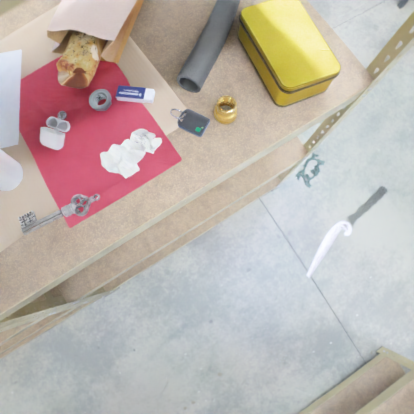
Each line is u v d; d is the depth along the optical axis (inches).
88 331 52.57
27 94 22.12
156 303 53.54
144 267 51.56
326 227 55.90
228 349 52.12
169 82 22.26
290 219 56.17
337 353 51.86
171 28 23.14
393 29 63.86
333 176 57.63
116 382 51.00
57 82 22.28
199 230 52.67
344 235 55.63
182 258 54.95
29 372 51.14
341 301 53.51
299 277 54.32
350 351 51.89
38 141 21.42
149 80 22.27
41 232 20.30
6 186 19.77
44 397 50.38
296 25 20.38
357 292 53.77
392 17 64.46
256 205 56.63
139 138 21.36
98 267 36.49
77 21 20.56
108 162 20.83
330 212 56.40
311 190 57.14
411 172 57.82
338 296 53.67
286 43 20.05
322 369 51.38
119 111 21.80
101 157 20.65
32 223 19.52
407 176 57.67
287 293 53.83
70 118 21.72
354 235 55.63
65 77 21.48
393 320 52.80
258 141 21.43
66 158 21.18
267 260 54.87
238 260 54.88
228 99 20.70
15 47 22.94
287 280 54.23
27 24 23.32
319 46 20.00
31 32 23.18
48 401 50.27
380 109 60.22
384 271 54.41
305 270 54.54
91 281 36.18
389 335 52.32
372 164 58.08
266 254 55.06
